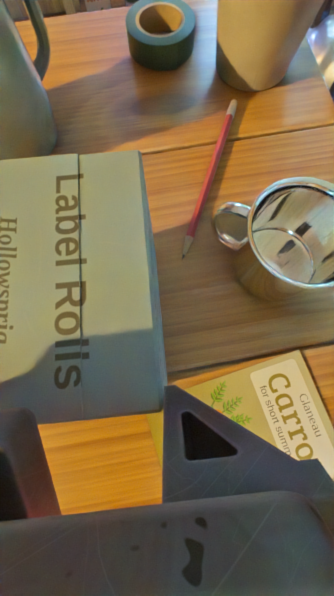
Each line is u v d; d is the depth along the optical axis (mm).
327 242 175
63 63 247
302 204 170
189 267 197
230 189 212
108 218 95
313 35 780
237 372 177
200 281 194
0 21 143
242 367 179
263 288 169
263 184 213
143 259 91
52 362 83
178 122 229
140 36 226
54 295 88
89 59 248
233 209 154
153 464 166
